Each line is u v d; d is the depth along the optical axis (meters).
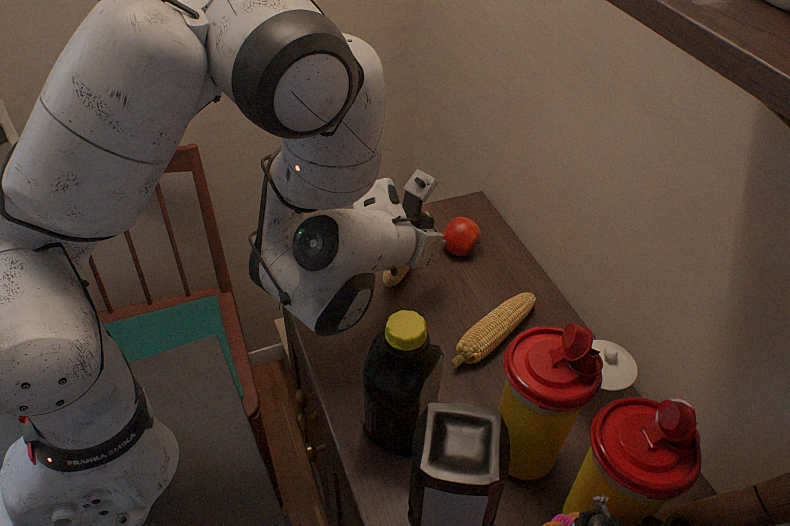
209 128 1.369
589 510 0.577
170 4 0.512
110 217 0.518
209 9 0.502
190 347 0.961
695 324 0.797
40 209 0.496
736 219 0.697
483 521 0.640
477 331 0.937
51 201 0.492
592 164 0.921
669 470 0.611
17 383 0.490
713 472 0.832
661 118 0.768
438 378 0.788
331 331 0.827
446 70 1.320
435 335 0.989
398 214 0.870
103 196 0.501
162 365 0.935
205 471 0.816
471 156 1.305
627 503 0.635
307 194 0.671
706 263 0.755
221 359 0.946
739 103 0.657
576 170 0.963
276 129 0.500
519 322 0.984
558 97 0.962
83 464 0.690
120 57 0.455
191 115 0.525
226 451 0.837
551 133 1.003
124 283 1.571
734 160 0.681
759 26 0.416
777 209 0.644
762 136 0.641
